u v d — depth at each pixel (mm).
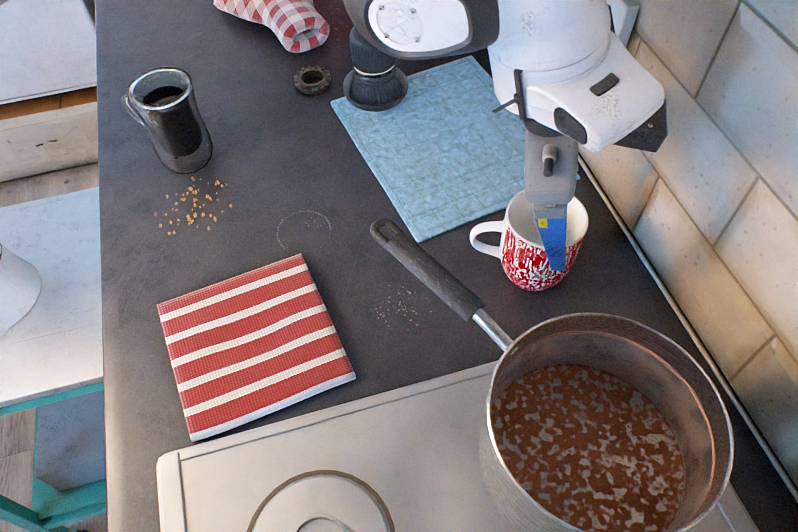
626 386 574
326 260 727
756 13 481
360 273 715
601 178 767
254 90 904
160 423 617
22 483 1494
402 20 413
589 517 509
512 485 444
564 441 546
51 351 890
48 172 2079
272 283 696
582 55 425
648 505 513
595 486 523
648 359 532
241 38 976
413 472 581
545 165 493
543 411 562
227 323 670
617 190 738
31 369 874
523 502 445
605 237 737
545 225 536
